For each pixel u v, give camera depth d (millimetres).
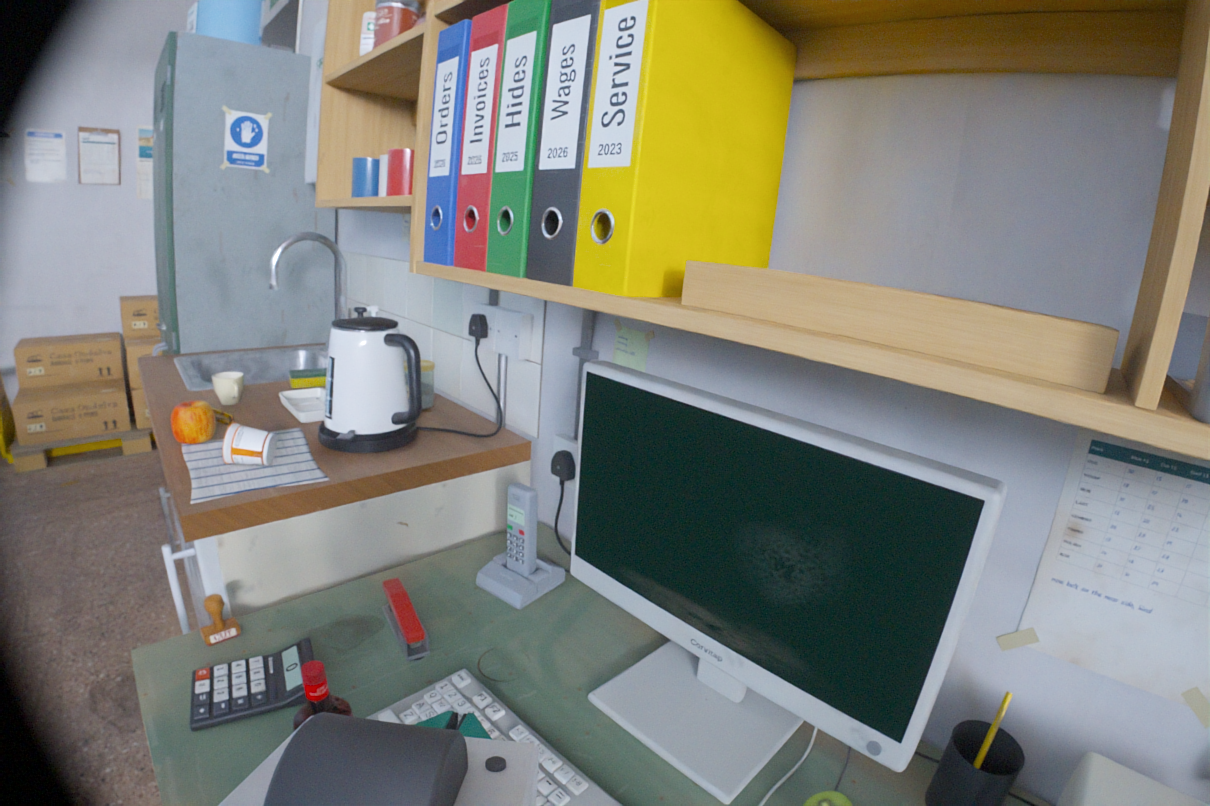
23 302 2460
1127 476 497
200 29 1291
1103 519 515
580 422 732
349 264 1657
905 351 374
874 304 394
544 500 1124
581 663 735
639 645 787
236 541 700
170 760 461
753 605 589
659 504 658
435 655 705
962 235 574
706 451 603
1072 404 295
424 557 959
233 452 775
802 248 699
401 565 926
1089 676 534
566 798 508
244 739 513
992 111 532
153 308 2748
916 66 560
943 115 565
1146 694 496
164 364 1272
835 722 541
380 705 604
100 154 2579
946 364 341
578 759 580
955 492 441
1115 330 300
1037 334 329
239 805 105
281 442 914
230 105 1343
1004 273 552
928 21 542
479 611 811
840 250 667
